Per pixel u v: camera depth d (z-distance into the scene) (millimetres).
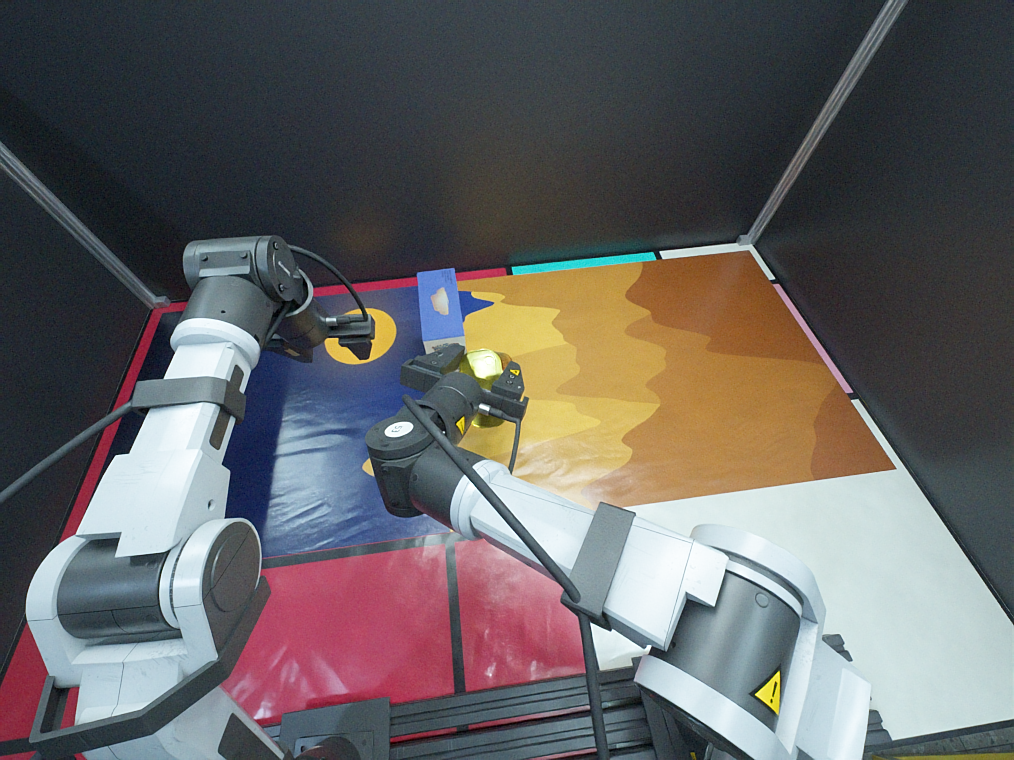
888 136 654
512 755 480
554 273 935
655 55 637
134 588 223
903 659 546
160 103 606
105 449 727
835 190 755
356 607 590
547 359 810
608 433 725
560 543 246
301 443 725
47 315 677
